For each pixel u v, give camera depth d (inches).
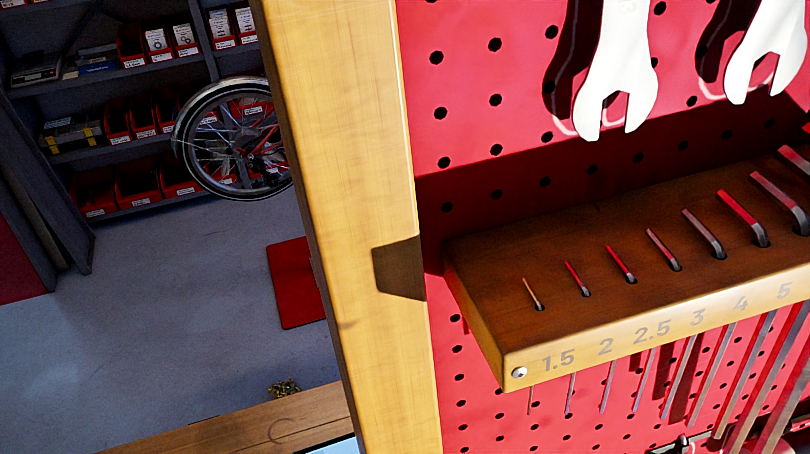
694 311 11.22
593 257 12.03
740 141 13.63
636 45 10.87
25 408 100.75
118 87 131.72
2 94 112.01
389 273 11.64
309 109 9.37
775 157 13.21
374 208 10.72
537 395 16.90
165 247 128.58
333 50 8.96
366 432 14.14
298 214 132.73
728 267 11.50
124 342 109.61
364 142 9.94
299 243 124.71
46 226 120.19
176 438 52.75
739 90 12.09
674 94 12.40
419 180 11.88
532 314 11.09
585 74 11.56
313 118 9.47
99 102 132.38
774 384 20.19
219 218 134.32
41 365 107.40
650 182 13.58
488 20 10.44
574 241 12.42
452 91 11.00
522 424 17.49
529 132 11.95
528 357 10.67
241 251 125.30
